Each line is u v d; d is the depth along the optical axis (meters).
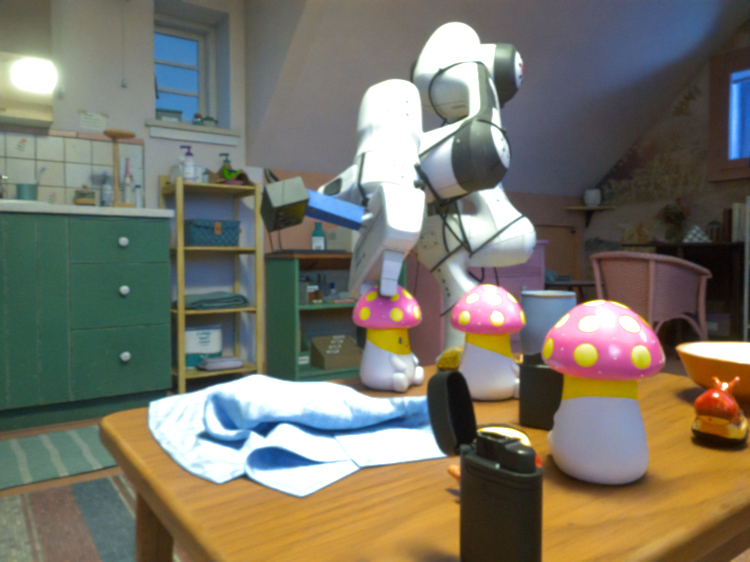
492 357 0.604
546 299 0.786
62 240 2.268
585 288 4.955
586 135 4.227
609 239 4.760
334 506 0.352
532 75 3.513
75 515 1.491
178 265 2.664
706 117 4.117
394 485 0.384
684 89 4.240
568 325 0.393
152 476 0.403
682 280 3.372
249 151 3.141
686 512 0.343
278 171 3.306
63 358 2.280
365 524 0.328
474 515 0.274
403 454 0.437
